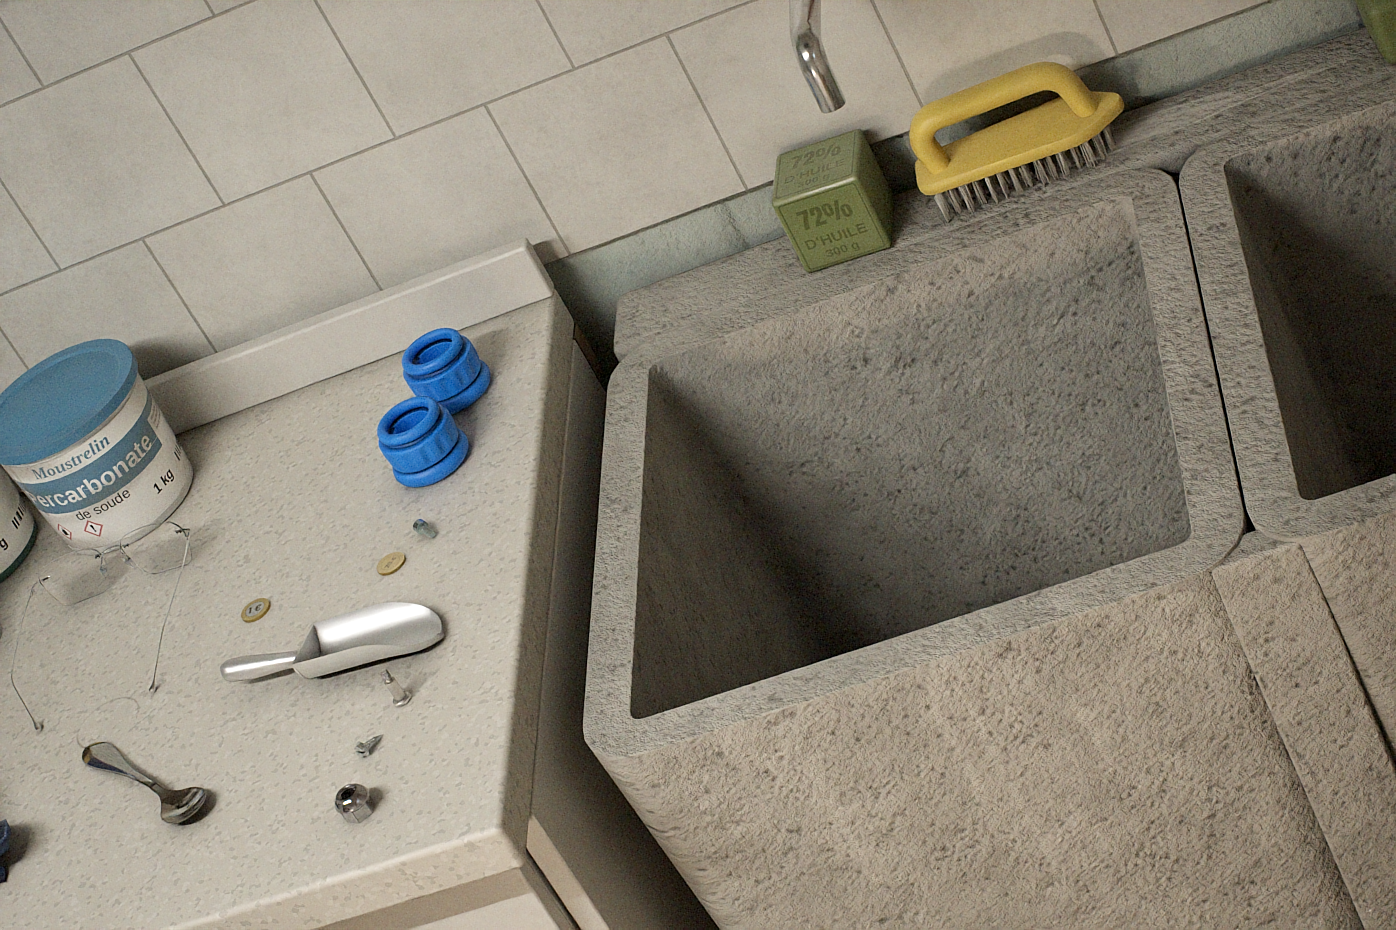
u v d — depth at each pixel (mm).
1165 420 2299
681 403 2306
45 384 2342
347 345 2374
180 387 2403
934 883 2004
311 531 2231
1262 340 1983
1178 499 2341
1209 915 2022
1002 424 2307
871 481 2343
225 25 2252
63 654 2249
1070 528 2361
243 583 2216
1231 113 2207
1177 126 2224
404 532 2175
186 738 2093
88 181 2338
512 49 2259
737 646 2240
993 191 2242
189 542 2295
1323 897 2012
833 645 2437
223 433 2402
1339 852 1976
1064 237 2209
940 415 2305
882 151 2315
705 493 2303
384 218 2352
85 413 2277
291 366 2388
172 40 2261
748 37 2248
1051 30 2236
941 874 1999
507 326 2337
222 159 2323
